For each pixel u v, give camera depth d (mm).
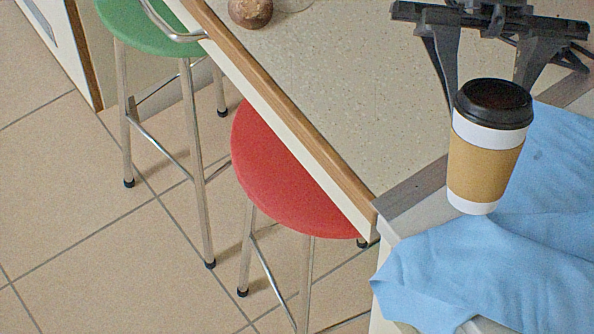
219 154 2124
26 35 2295
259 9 1119
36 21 2107
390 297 1038
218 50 1253
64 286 1963
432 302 976
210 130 2155
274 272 1980
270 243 2014
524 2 855
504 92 834
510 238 967
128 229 2030
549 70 1110
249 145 1393
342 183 1052
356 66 1112
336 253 2002
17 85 2220
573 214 995
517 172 1038
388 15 1150
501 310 948
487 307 948
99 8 1530
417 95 1091
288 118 1089
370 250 2006
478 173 838
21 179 2091
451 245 985
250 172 1373
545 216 1000
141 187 2081
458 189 858
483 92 832
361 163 1046
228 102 2194
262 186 1361
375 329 1314
